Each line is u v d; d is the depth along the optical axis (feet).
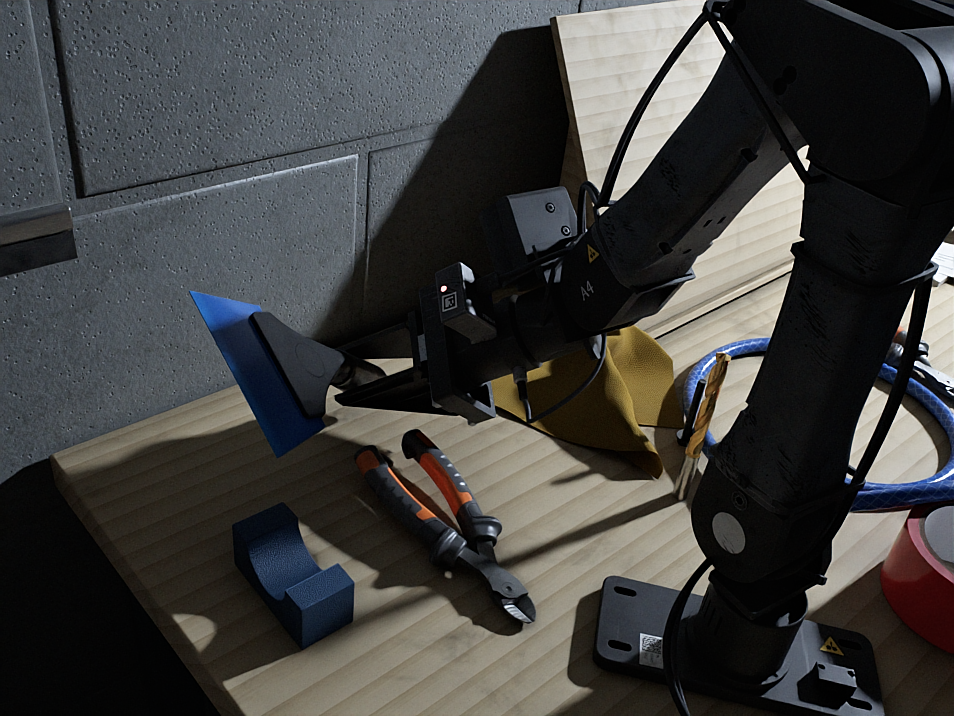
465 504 2.202
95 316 2.222
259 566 1.980
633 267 1.843
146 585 1.994
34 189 1.969
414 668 1.887
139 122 2.057
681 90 3.118
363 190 2.633
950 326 3.375
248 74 2.188
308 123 2.378
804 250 1.491
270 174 2.379
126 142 2.059
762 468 1.662
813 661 1.969
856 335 1.467
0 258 1.850
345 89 2.407
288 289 2.612
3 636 2.509
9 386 2.154
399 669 1.881
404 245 2.856
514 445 2.526
